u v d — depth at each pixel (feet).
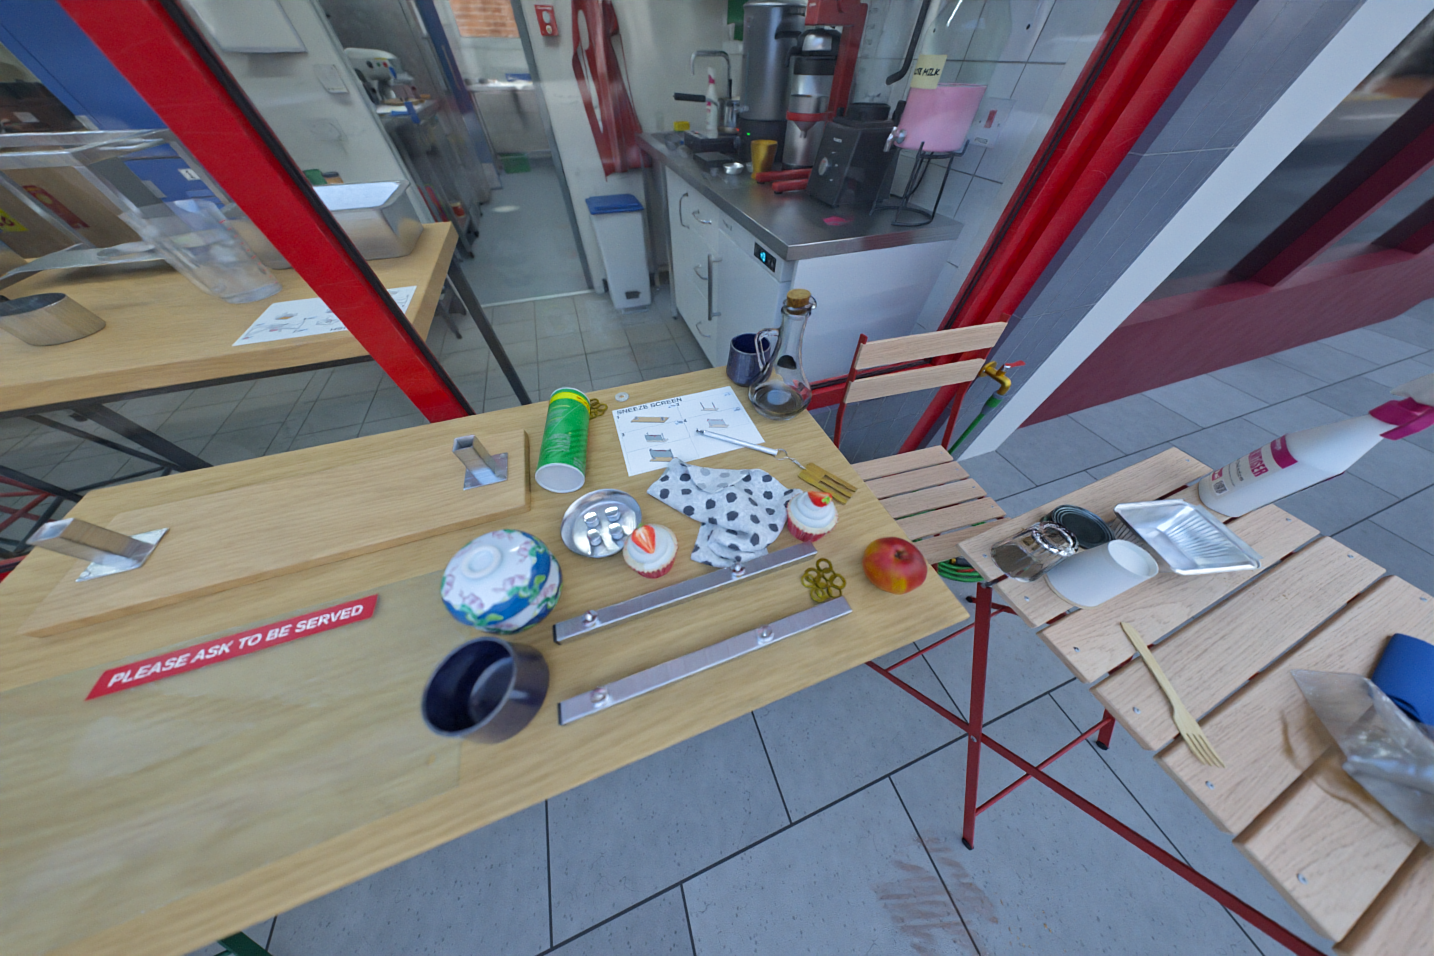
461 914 2.530
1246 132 2.341
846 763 3.076
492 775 1.031
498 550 1.093
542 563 1.153
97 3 0.942
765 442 1.910
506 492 1.605
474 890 2.602
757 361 2.050
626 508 1.625
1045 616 1.584
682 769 3.045
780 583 1.406
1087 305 3.250
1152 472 2.130
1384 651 1.485
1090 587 1.533
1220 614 1.594
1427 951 0.998
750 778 3.010
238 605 1.340
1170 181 2.446
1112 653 1.488
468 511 1.539
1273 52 1.978
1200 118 2.145
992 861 2.708
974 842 2.773
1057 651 1.507
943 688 3.442
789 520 1.485
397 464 1.710
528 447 1.859
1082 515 1.812
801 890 2.610
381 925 2.497
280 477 1.739
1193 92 2.002
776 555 1.412
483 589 1.049
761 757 3.099
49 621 1.237
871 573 1.317
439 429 1.962
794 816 2.862
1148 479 2.095
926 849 2.747
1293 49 2.004
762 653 1.242
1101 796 2.948
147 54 1.016
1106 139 2.146
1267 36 1.898
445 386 2.077
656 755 3.105
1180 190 2.542
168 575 1.346
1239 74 2.011
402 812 0.980
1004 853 2.735
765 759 3.091
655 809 2.884
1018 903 2.575
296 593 1.370
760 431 1.965
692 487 1.666
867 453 4.241
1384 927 1.025
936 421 4.186
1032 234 2.598
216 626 1.291
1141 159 2.230
